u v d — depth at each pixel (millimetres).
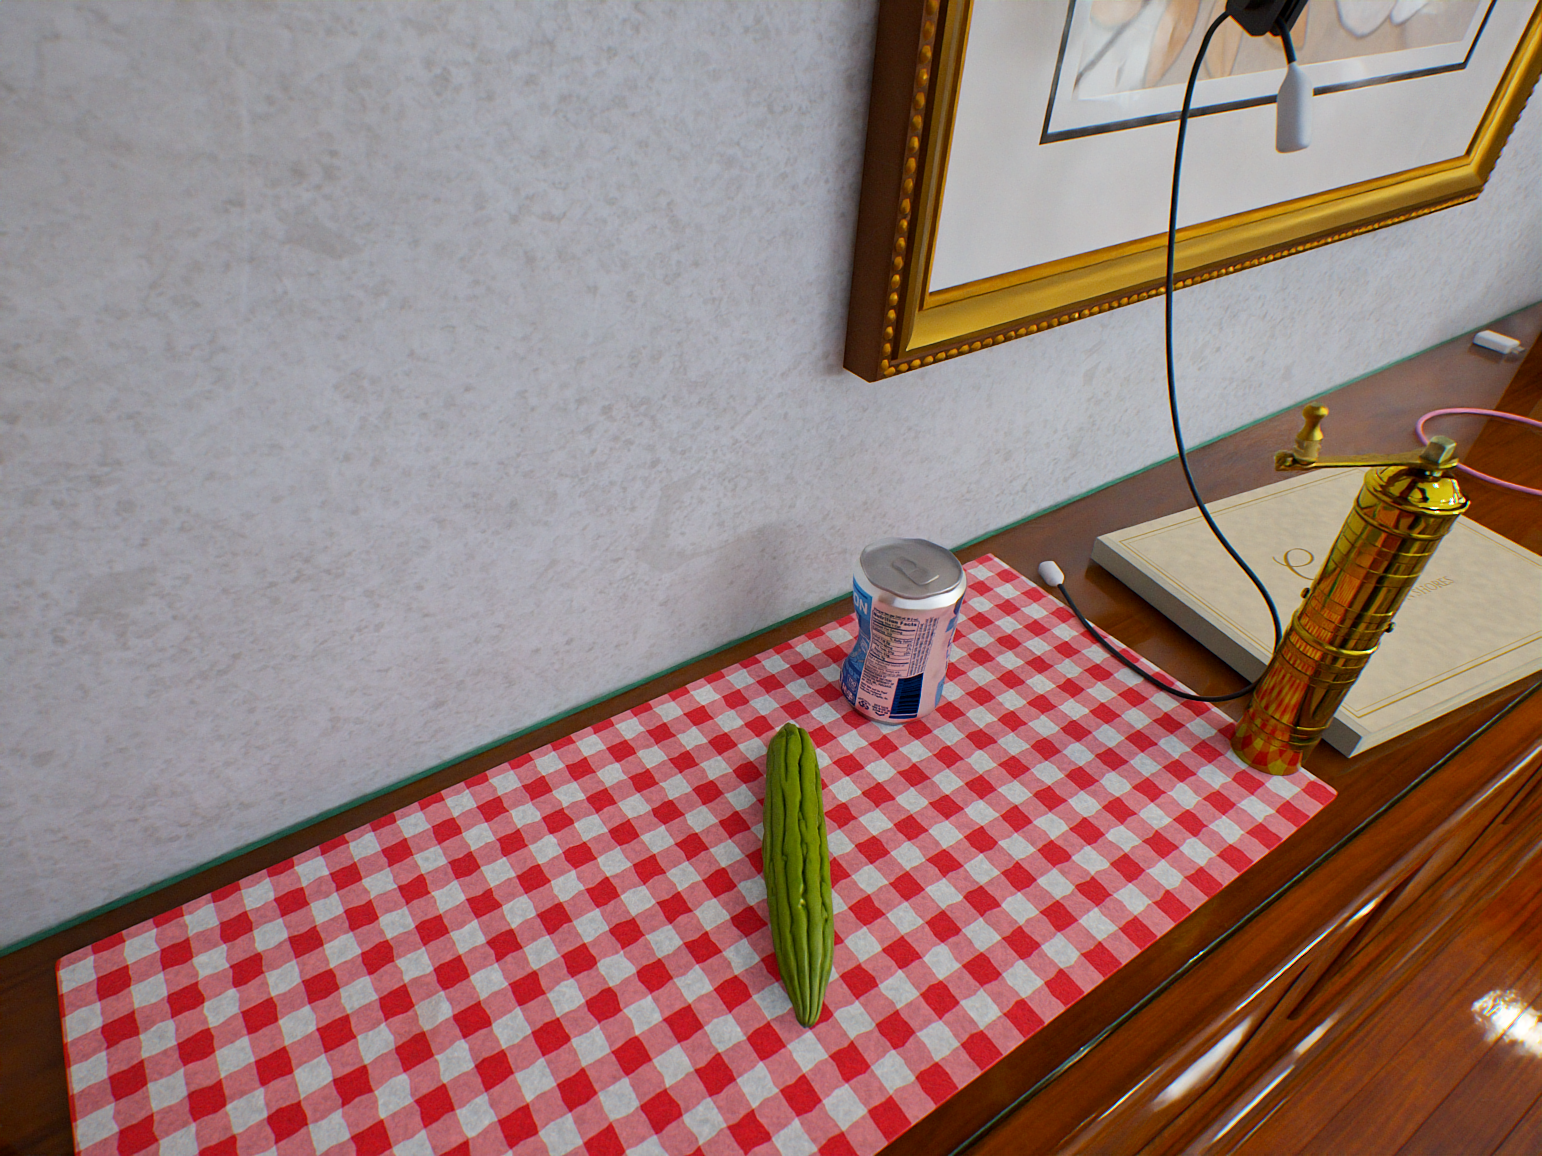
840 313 584
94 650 441
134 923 517
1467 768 613
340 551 483
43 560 407
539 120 420
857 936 507
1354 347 1028
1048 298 628
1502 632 688
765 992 482
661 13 424
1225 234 714
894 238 524
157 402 397
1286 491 835
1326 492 835
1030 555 799
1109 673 672
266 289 397
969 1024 470
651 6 420
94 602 429
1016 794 585
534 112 417
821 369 601
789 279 547
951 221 559
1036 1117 440
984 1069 453
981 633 704
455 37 384
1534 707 658
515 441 505
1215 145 658
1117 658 685
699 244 501
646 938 504
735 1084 446
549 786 584
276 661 498
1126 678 668
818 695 650
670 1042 461
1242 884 548
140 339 381
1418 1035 1239
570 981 485
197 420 410
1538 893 1412
